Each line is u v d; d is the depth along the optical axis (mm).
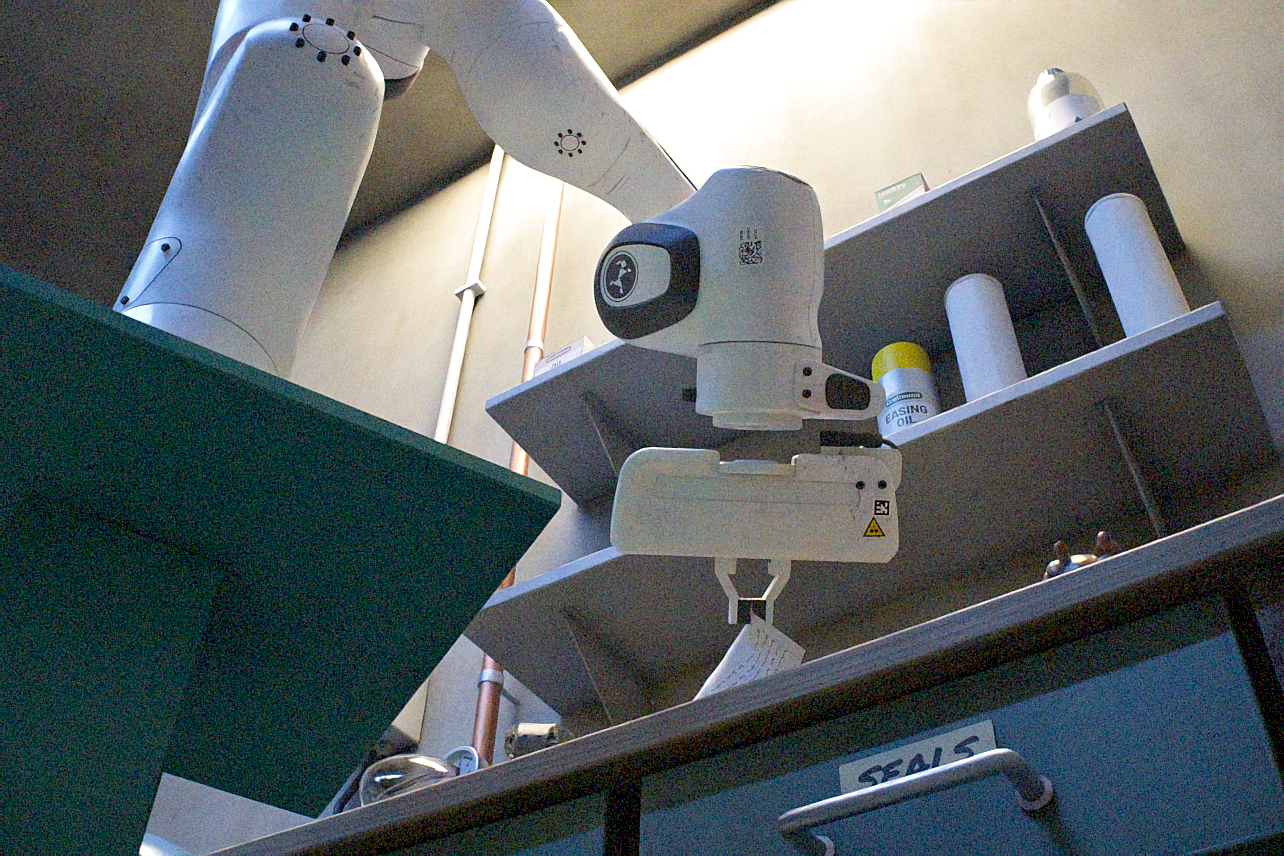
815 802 637
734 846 647
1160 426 1100
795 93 2037
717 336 884
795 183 888
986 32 1844
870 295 1413
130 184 2636
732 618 894
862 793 575
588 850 697
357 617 632
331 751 722
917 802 605
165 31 2386
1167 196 1422
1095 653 601
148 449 552
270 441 546
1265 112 1416
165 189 2644
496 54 1039
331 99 773
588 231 2124
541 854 714
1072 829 552
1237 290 1280
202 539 593
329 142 781
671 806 685
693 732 687
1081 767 568
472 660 1588
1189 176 1422
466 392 2012
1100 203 1252
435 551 594
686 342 957
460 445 1922
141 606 567
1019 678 616
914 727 632
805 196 890
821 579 1257
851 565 1241
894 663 642
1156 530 1074
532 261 2166
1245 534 574
